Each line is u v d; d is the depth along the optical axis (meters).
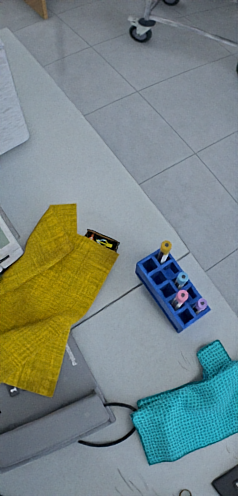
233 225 1.485
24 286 0.612
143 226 0.656
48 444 0.450
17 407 0.496
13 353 0.526
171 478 0.511
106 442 0.531
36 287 0.612
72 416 0.480
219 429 0.536
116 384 0.564
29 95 0.760
